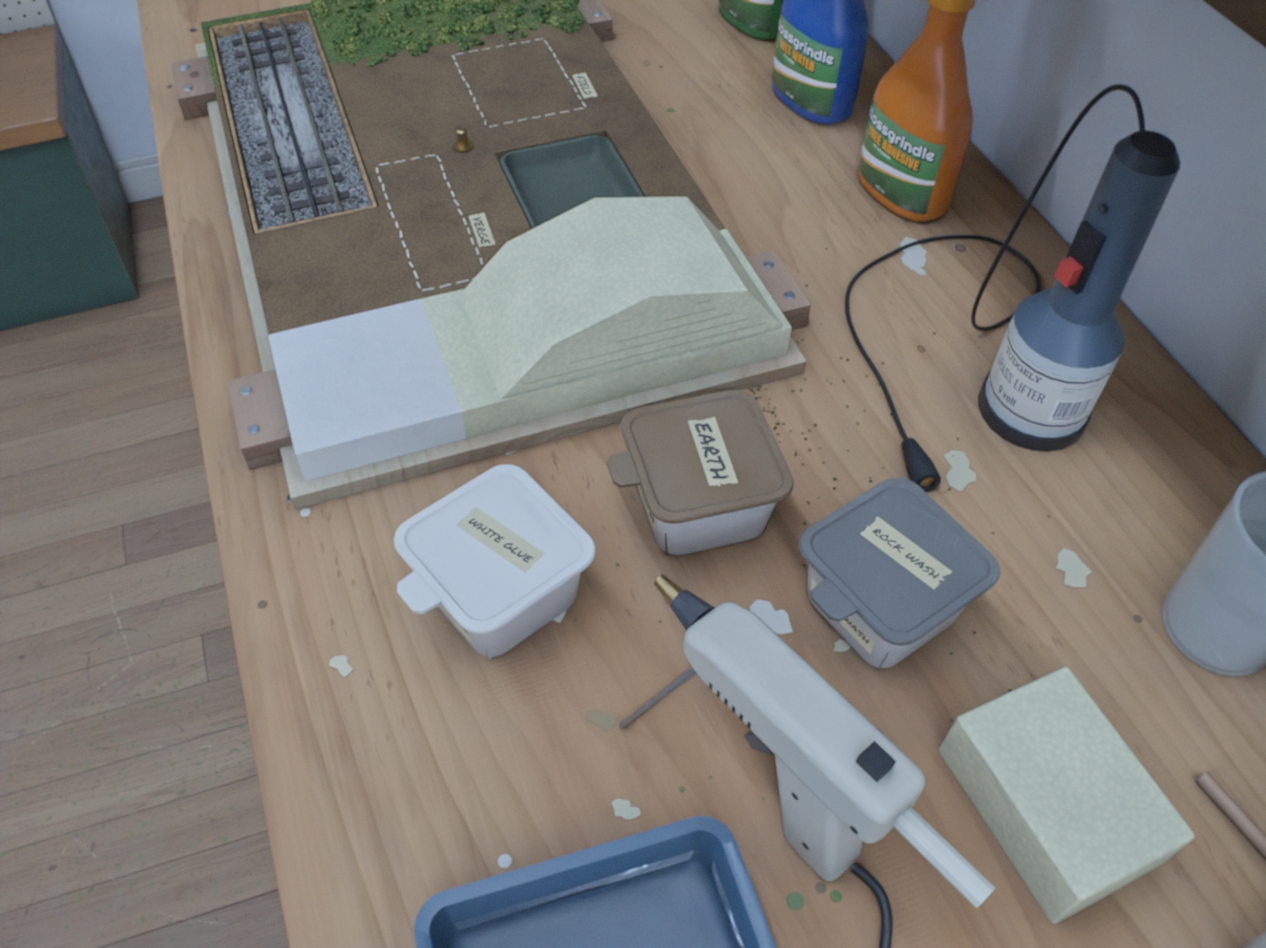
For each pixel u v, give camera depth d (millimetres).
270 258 731
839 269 792
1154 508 661
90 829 1419
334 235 747
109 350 1971
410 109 843
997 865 522
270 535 635
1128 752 518
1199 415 710
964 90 753
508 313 672
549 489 660
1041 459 683
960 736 531
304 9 938
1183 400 718
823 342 744
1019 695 536
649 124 837
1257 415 690
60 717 1519
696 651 481
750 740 514
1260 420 689
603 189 812
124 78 2050
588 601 612
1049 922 506
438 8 937
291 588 612
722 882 494
